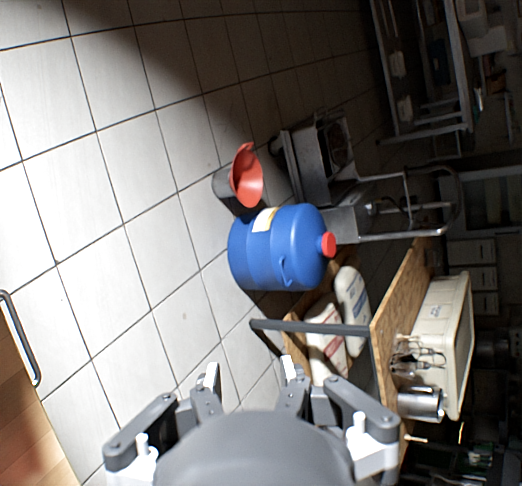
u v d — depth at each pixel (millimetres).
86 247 1311
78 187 1291
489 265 4995
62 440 1189
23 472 456
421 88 5016
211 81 1839
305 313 2012
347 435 168
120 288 1412
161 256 1572
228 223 1897
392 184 3793
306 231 1675
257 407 2008
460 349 1868
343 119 2240
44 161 1192
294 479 91
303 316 1996
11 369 456
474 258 5078
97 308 1332
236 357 1900
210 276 1787
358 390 191
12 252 1100
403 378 1759
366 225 2096
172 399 199
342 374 2117
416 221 2080
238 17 2017
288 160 2081
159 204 1575
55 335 1200
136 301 1466
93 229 1333
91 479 1259
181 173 1673
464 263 5188
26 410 468
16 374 461
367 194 2127
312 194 2088
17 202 1117
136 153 1491
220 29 1900
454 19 2712
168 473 109
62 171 1244
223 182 1762
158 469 144
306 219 1691
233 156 1946
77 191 1287
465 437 5562
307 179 2075
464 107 2929
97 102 1356
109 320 1368
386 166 3680
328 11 2887
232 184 1668
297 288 1736
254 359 2007
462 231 4882
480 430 6131
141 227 1500
